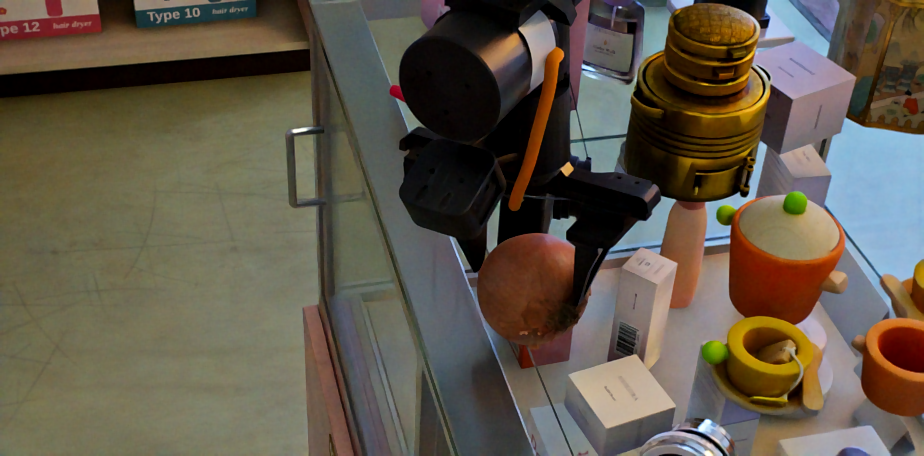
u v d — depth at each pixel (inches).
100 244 92.95
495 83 26.61
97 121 104.83
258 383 82.96
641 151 39.68
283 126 105.54
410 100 27.92
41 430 79.19
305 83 110.71
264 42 108.18
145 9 107.99
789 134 41.50
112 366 83.60
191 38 108.09
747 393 32.93
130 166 100.34
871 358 32.55
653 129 38.89
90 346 84.92
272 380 83.22
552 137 30.32
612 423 30.94
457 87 27.12
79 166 100.04
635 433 31.42
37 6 105.32
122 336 85.77
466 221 28.27
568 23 28.36
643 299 32.22
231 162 101.37
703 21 37.69
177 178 99.43
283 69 111.56
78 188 97.89
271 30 109.74
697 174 39.09
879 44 41.72
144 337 85.78
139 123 104.90
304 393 82.45
